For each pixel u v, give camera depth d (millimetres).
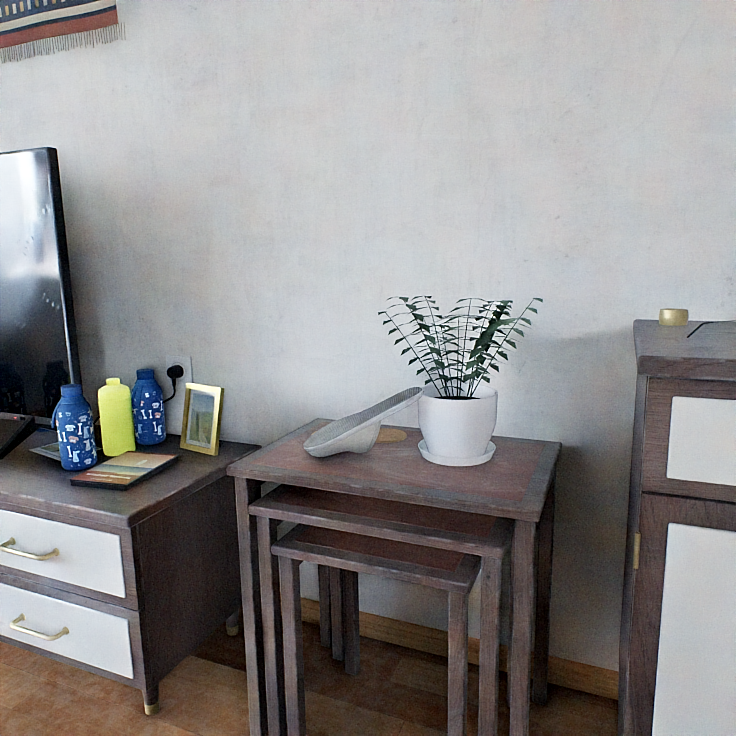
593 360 1192
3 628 1304
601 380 1193
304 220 1389
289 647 1099
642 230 1118
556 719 1234
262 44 1354
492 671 953
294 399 1486
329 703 1290
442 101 1220
